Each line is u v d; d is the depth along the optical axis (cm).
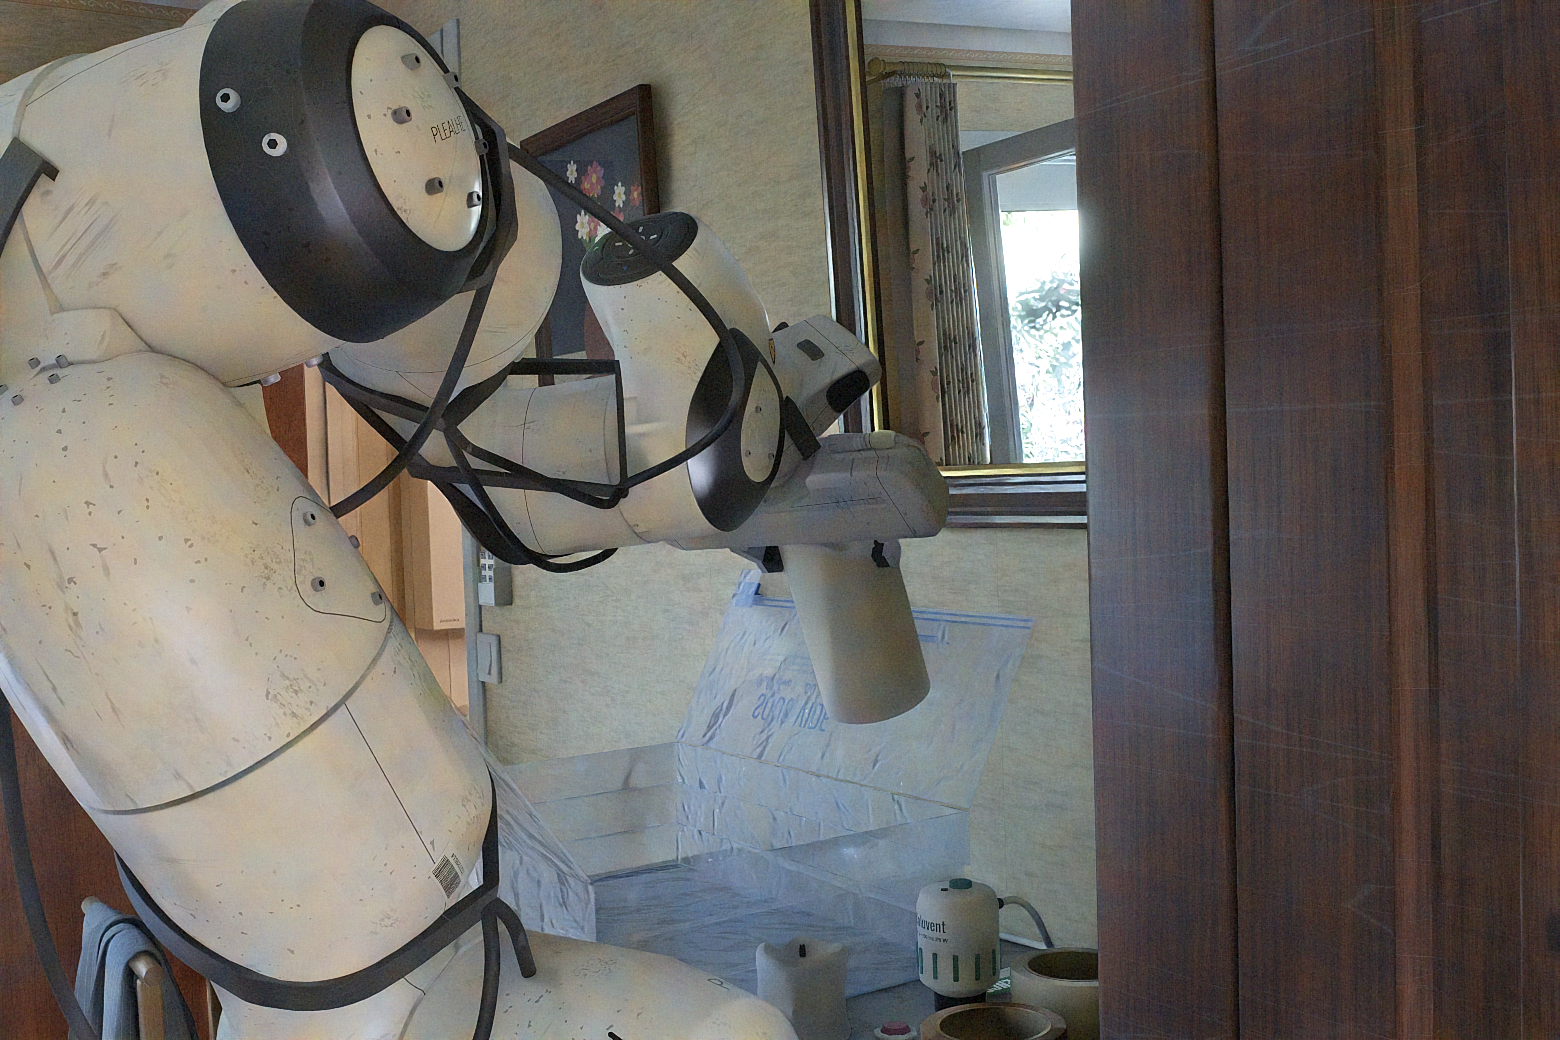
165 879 45.1
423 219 44.1
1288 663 52.1
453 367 58.7
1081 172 59.0
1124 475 57.9
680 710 200.6
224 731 42.5
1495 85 45.7
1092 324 58.9
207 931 46.2
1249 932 54.0
